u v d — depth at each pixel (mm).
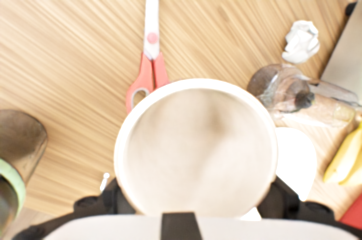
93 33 197
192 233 54
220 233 56
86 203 91
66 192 240
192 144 192
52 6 179
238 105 123
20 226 989
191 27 231
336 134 418
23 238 73
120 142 96
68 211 249
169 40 227
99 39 201
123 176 101
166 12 216
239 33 257
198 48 243
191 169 168
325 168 446
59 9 181
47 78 195
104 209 83
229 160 152
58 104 206
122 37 208
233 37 256
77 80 205
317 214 78
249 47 269
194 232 55
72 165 232
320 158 425
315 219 75
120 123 237
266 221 64
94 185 251
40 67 190
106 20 198
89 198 94
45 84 196
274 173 105
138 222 63
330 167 433
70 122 216
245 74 281
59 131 215
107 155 244
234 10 244
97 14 193
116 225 61
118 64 215
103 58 208
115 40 206
